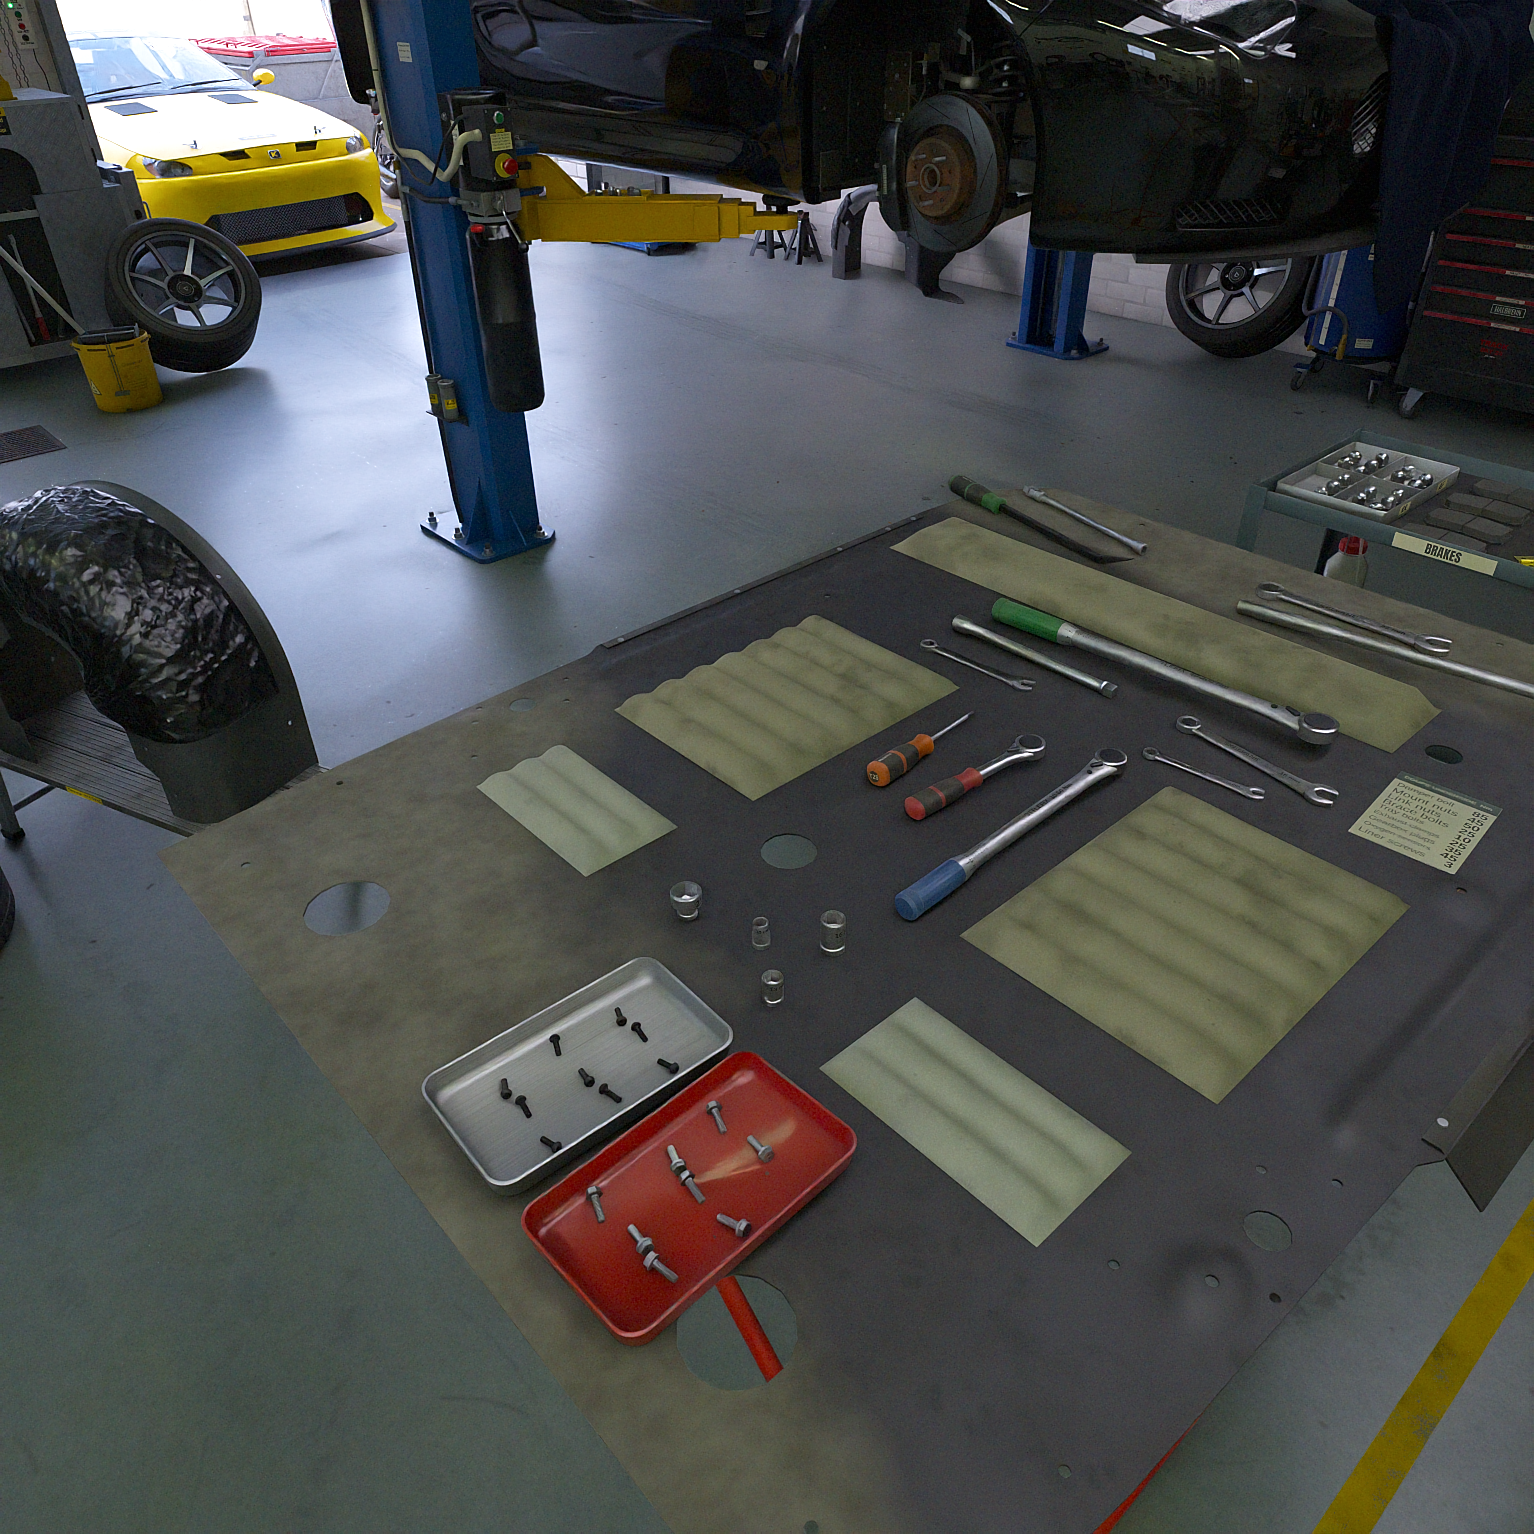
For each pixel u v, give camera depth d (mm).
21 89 5650
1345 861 1193
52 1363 1716
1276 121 2497
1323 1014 1025
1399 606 1642
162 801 2394
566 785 1294
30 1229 1898
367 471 4647
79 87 6107
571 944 1115
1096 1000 1024
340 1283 1811
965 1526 700
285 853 1235
